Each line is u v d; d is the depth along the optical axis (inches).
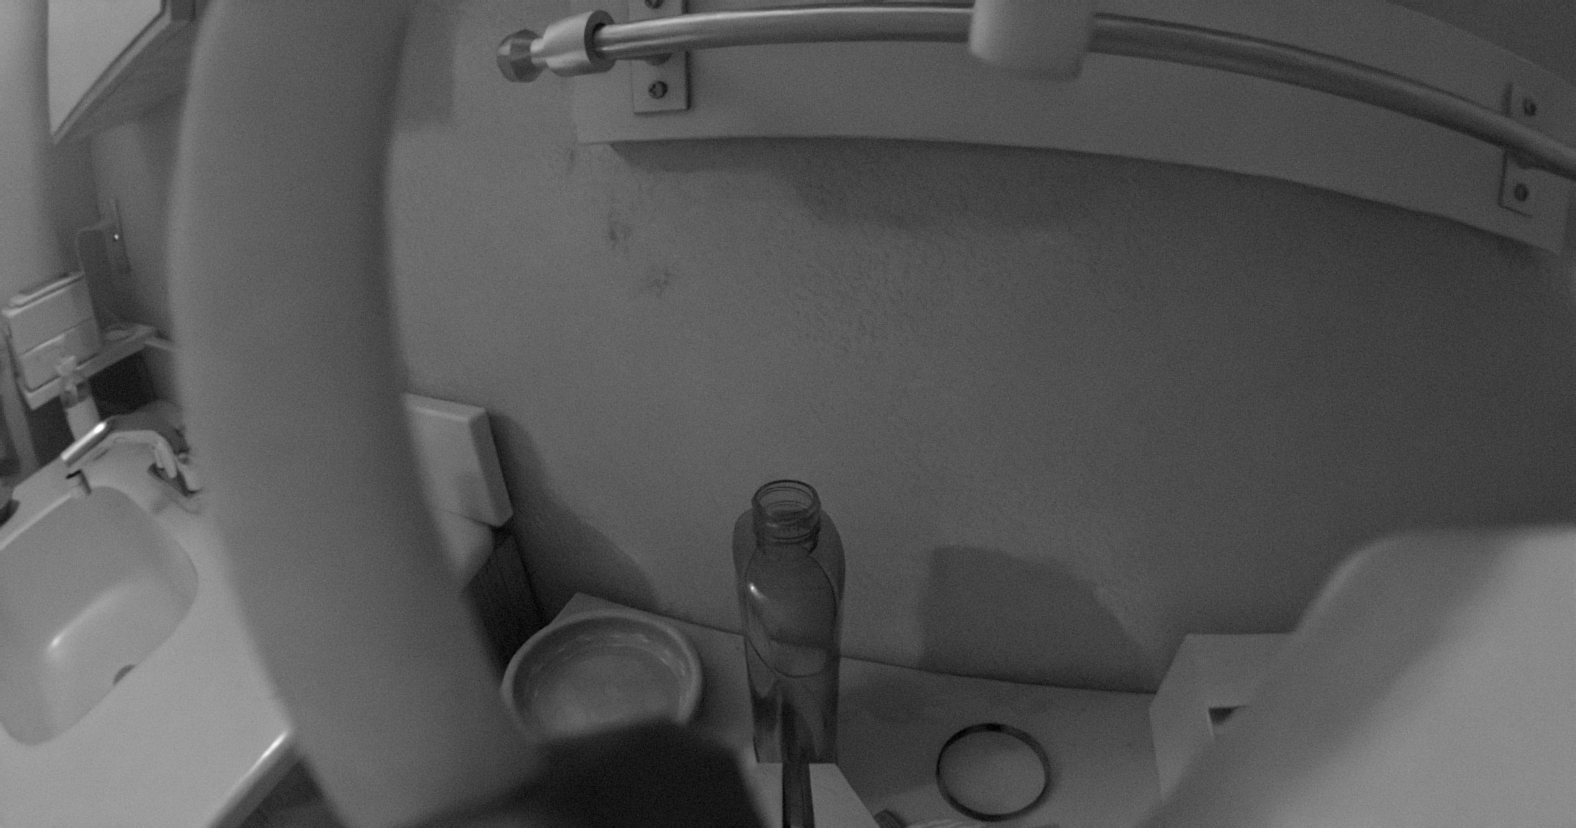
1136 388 11.37
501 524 16.86
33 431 19.48
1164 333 10.80
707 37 7.71
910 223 11.47
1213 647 11.50
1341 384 9.91
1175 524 12.19
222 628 11.77
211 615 12.08
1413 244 8.38
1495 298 7.89
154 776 7.18
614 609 15.77
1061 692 14.07
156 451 17.01
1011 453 12.69
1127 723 12.87
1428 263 8.37
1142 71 8.48
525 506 17.77
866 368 12.88
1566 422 7.70
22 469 18.47
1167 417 11.39
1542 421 8.05
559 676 14.49
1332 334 9.65
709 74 10.52
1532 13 5.23
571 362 15.04
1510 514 9.05
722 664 15.55
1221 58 5.98
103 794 6.02
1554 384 7.66
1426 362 9.02
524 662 14.00
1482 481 9.19
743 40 7.66
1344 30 6.93
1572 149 4.07
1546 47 5.34
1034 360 11.79
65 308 17.91
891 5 6.98
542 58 8.42
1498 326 8.03
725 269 12.90
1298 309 9.74
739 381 13.86
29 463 19.06
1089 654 14.17
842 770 12.57
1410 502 10.10
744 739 13.40
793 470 14.39
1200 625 12.95
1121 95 8.74
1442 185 7.14
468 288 15.15
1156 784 11.14
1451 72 6.29
